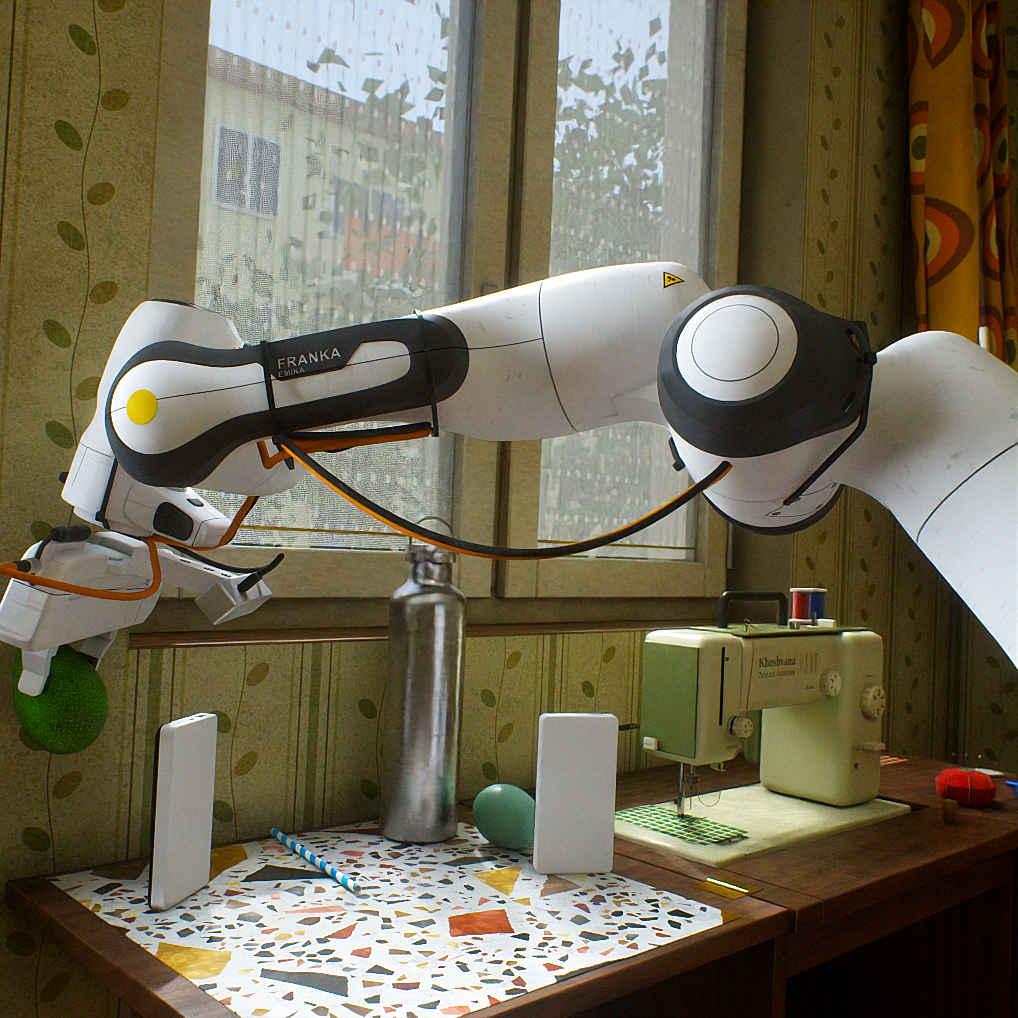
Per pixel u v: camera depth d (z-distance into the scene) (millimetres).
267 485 816
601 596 1573
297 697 1109
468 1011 688
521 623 1497
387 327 701
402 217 1346
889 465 620
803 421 596
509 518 1449
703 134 1771
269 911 854
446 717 1071
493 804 1046
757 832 1155
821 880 1003
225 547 1162
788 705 1237
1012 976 1268
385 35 1323
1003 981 1271
